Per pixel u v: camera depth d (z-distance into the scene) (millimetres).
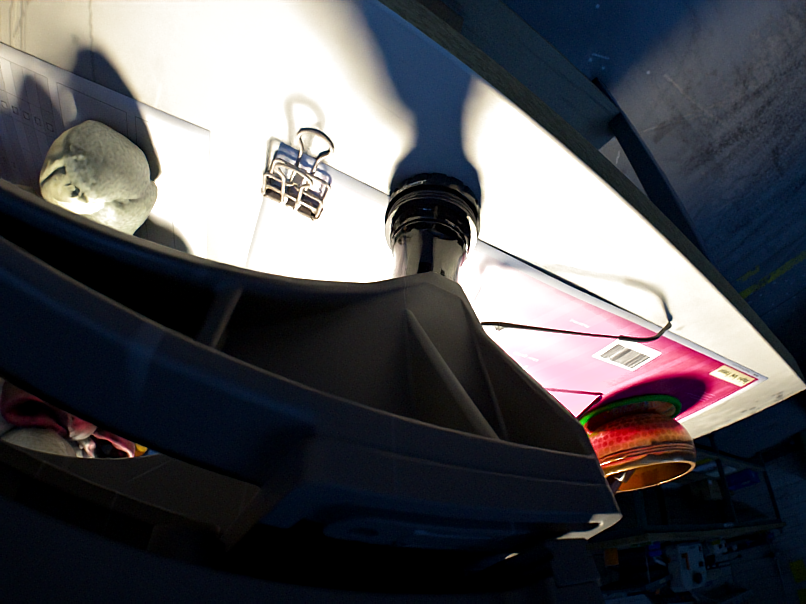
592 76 966
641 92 980
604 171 182
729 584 2560
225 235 209
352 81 148
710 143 1056
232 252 218
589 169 169
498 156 167
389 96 152
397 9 134
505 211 186
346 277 224
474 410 54
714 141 1050
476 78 145
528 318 238
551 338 252
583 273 211
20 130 164
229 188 186
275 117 159
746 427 2650
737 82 924
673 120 1022
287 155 172
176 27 132
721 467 2472
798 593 2147
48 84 146
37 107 154
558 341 254
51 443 124
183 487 68
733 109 977
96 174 133
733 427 2622
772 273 1404
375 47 139
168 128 164
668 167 1123
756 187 1140
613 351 262
